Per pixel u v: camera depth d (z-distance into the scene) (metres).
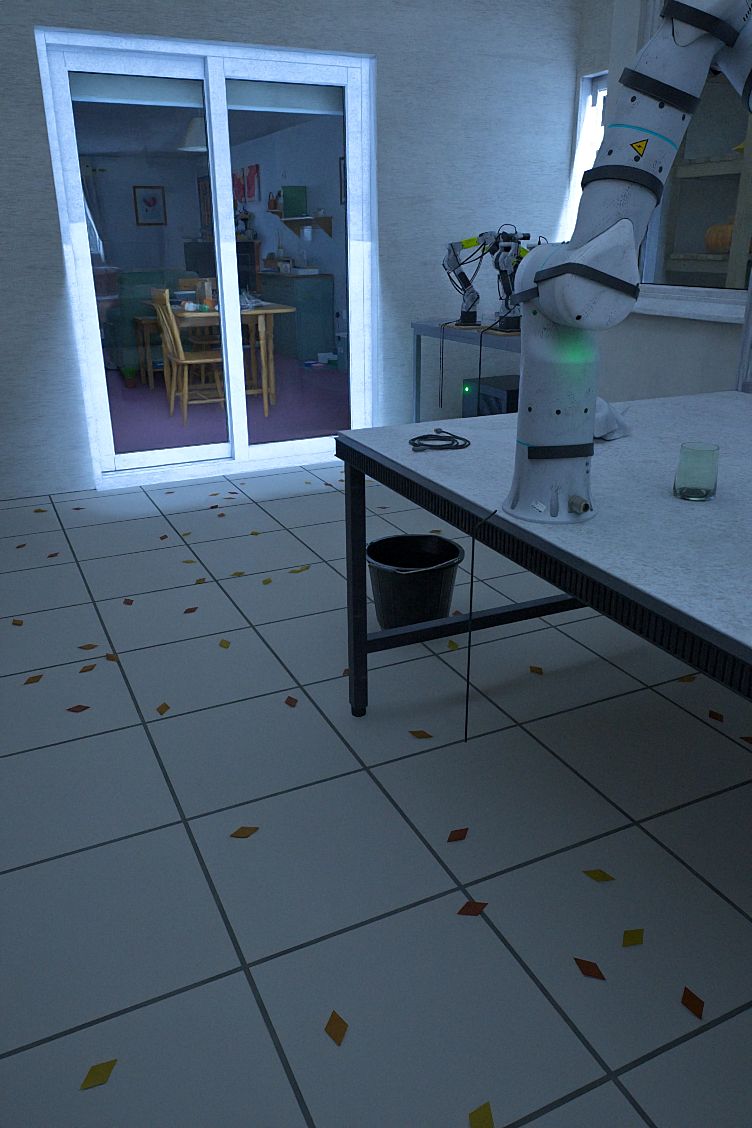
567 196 4.995
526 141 4.766
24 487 4.212
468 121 4.580
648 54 1.123
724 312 2.732
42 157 3.780
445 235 4.742
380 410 4.927
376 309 4.734
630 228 1.169
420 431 2.013
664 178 1.172
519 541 1.309
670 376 3.020
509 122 4.684
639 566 1.184
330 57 4.247
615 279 1.179
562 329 1.296
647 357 3.106
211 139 4.159
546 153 4.844
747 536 1.297
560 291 1.187
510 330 3.888
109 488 4.366
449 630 2.306
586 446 1.342
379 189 4.492
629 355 3.189
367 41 4.217
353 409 4.945
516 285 1.336
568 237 5.052
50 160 3.797
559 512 1.359
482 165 4.699
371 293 4.757
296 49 4.130
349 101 4.359
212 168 4.222
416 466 1.707
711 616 1.027
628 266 1.179
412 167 4.530
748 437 1.925
